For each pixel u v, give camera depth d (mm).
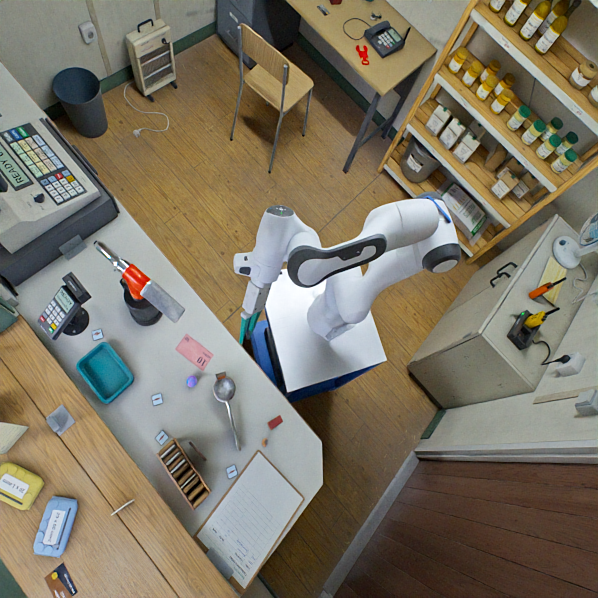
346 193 2842
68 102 2443
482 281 2367
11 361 1151
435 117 2426
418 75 2643
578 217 2417
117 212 1405
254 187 2687
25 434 1097
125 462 1127
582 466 1255
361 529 2098
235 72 3002
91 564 1031
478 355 1828
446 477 1899
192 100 2823
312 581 1967
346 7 2387
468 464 1821
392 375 2439
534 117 2232
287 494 1226
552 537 1152
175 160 2623
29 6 1998
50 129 1354
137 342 1287
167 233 2433
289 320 1516
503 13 1906
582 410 1315
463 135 2499
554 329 1828
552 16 1820
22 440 1091
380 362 1541
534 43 1877
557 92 1816
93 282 1321
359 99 3114
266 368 2060
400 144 2958
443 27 2348
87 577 1020
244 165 2730
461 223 2742
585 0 1822
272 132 2883
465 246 2763
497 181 2379
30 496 1031
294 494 1230
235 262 959
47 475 1076
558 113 2170
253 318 1100
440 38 2398
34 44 2139
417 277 2729
